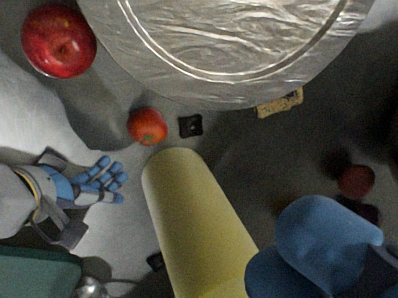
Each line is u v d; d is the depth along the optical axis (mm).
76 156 529
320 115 628
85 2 292
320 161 684
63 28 369
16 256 443
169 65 340
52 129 498
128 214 610
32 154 507
